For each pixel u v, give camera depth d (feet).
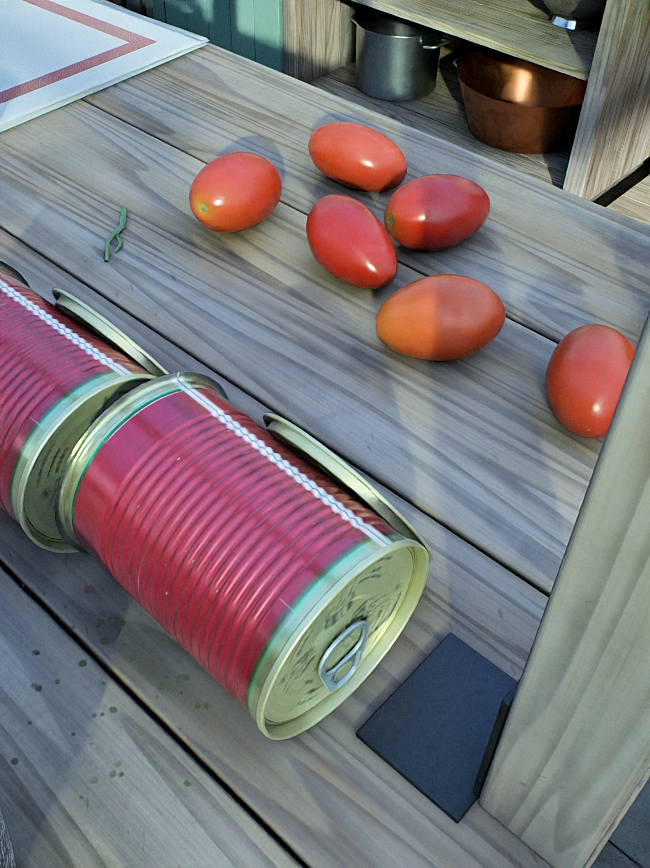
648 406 0.550
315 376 1.558
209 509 0.985
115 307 1.689
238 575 0.944
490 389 1.542
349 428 1.466
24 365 1.143
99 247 1.834
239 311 1.687
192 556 0.974
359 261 1.676
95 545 1.080
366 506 1.066
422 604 1.222
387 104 7.980
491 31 6.681
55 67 2.423
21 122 2.221
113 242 1.848
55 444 1.118
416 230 1.757
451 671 1.138
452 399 1.522
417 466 1.408
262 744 1.074
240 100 2.340
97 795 1.026
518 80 7.898
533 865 0.980
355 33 8.453
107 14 2.708
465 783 1.034
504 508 1.349
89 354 1.172
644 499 0.593
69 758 1.057
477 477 1.393
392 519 1.070
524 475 1.398
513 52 6.498
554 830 0.925
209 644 0.968
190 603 0.973
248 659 0.927
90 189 2.000
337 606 0.974
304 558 0.934
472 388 1.543
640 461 0.578
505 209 1.972
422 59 7.785
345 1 8.131
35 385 1.119
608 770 0.796
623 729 0.747
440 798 1.021
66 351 1.167
